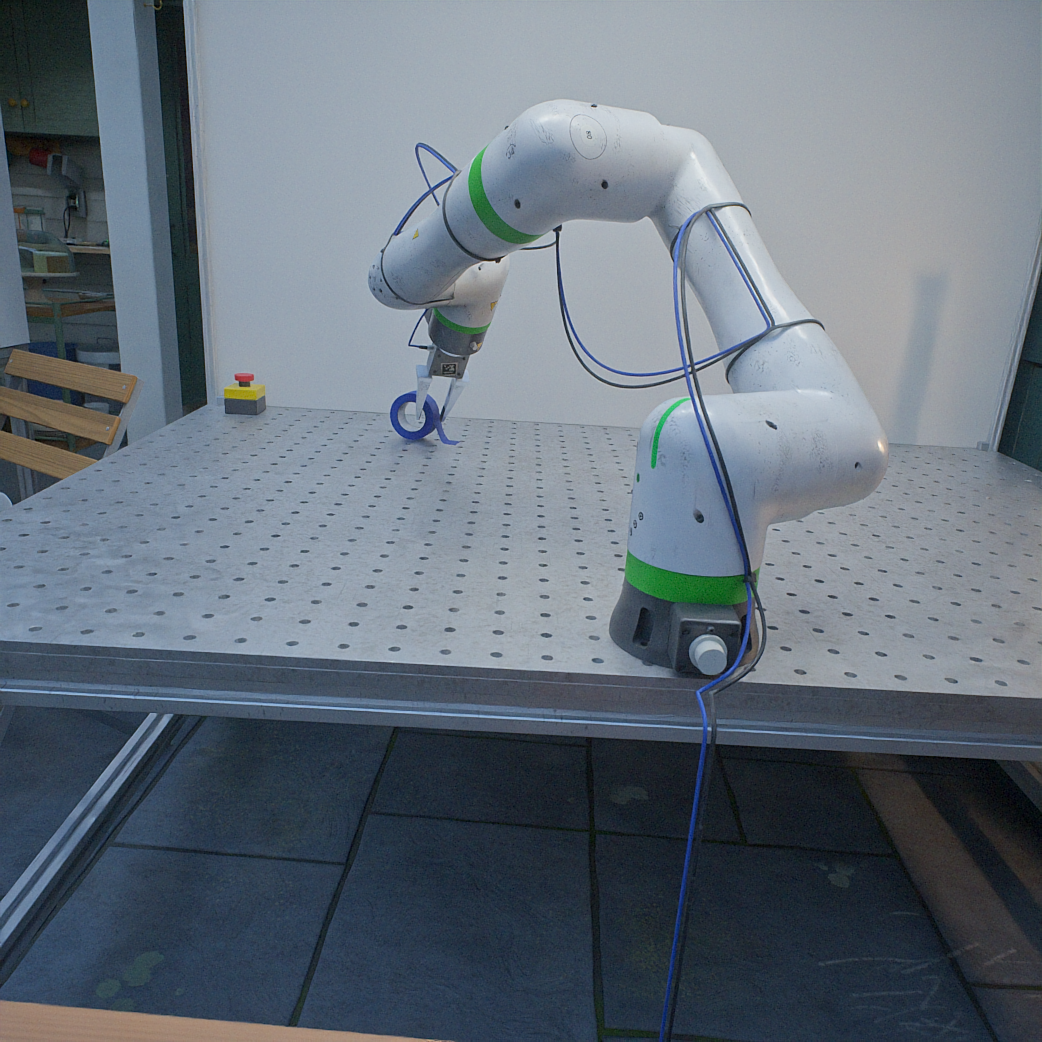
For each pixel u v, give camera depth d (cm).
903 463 175.0
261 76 170.1
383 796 181.7
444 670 82.3
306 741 199.3
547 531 121.2
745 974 142.7
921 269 181.1
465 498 133.9
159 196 235.5
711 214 99.3
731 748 207.1
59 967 136.0
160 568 100.3
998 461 182.2
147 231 232.2
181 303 442.7
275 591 96.0
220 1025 43.6
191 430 165.6
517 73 169.7
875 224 178.3
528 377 188.9
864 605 102.3
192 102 169.9
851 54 168.2
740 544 80.4
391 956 141.9
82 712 173.3
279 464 146.2
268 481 136.3
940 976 144.7
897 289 182.4
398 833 170.7
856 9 165.7
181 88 426.3
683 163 102.1
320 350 187.3
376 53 168.7
